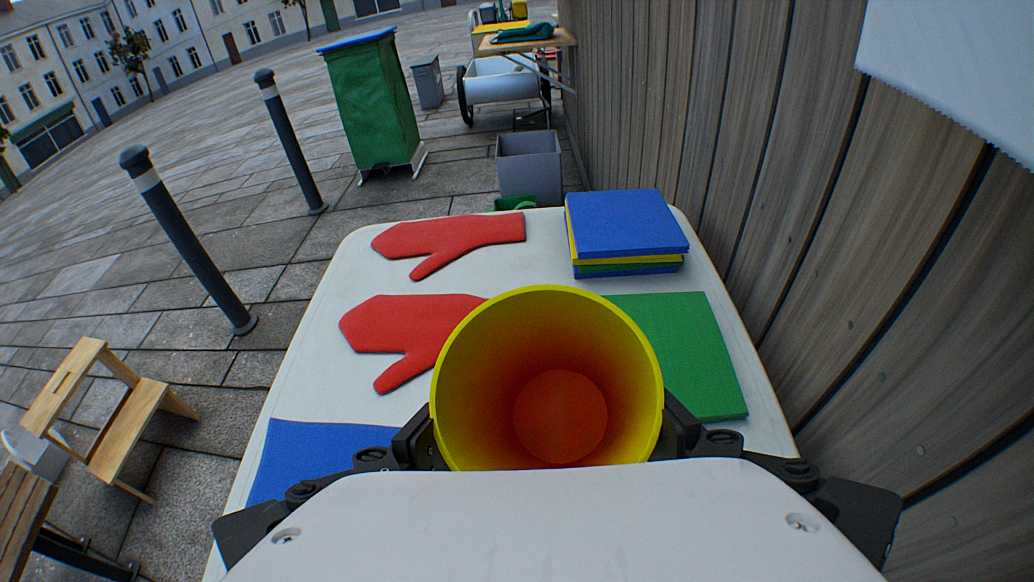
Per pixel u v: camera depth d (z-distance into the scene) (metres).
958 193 0.148
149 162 1.049
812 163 0.302
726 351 0.381
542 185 1.787
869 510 0.055
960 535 0.129
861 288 0.253
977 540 0.115
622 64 0.956
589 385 0.243
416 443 0.112
